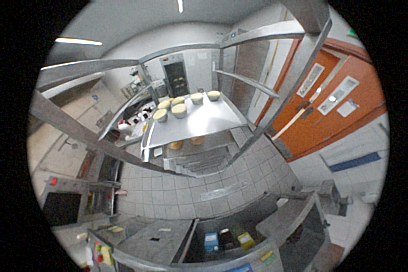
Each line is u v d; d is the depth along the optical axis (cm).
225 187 107.2
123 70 82.0
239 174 118.1
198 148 36.6
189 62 147.7
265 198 72.5
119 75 84.7
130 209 65.9
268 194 75.1
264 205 66.4
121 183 93.4
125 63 8.5
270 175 107.6
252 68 84.3
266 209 61.8
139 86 148.2
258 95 129.8
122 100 148.0
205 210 85.7
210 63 163.3
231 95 135.8
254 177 111.2
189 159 48.4
